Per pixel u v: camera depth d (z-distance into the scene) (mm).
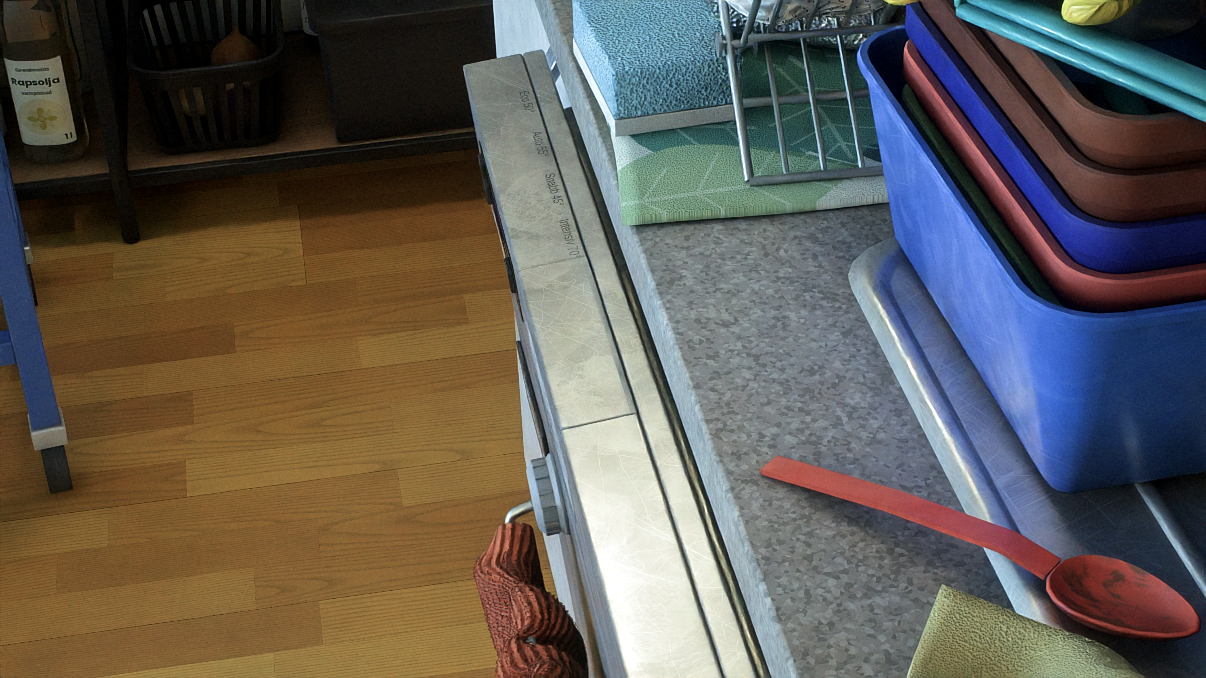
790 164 984
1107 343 711
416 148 2677
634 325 974
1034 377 741
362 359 2447
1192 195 695
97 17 2501
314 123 2724
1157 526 761
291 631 2061
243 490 2250
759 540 767
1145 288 714
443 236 2670
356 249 2651
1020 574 738
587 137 1062
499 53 1740
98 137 2713
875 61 882
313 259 2635
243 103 2666
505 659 1086
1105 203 695
